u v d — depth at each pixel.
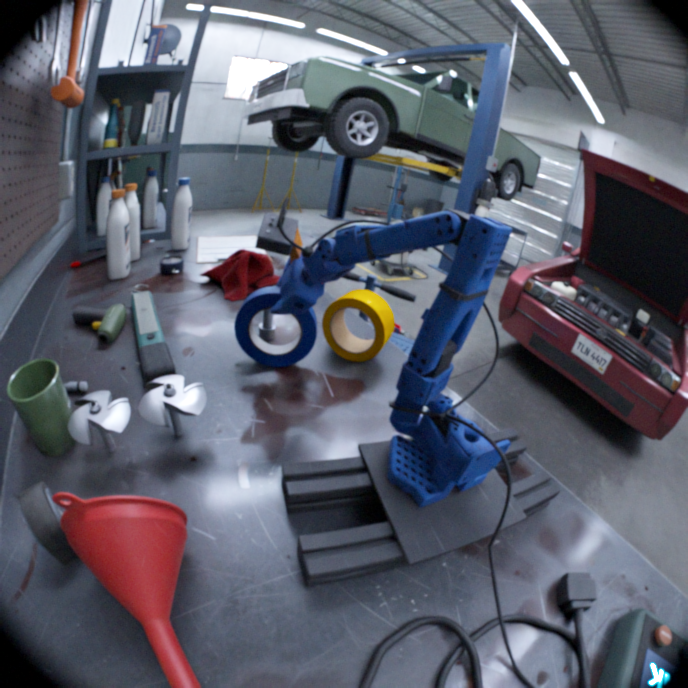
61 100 0.258
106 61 0.654
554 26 2.624
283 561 0.257
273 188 6.444
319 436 0.409
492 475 0.334
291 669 0.162
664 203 1.490
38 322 0.421
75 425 0.243
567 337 2.015
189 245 0.969
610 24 1.857
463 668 0.170
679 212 1.400
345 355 0.567
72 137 0.540
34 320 0.398
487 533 0.266
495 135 3.501
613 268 2.499
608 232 2.284
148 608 0.135
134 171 1.660
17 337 0.313
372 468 0.323
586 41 2.583
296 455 0.376
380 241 0.283
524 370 2.520
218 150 5.255
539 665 0.160
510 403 2.081
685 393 1.294
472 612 0.226
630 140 4.227
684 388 1.314
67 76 0.252
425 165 3.956
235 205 6.166
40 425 0.227
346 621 0.213
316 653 0.180
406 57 4.058
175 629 0.163
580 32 2.426
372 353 0.544
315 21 4.328
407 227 0.263
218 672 0.142
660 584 0.208
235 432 0.384
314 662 0.171
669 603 0.178
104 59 0.615
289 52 4.621
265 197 6.460
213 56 3.893
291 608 0.215
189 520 0.266
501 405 2.045
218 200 5.880
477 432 0.264
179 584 0.204
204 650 0.156
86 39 0.262
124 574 0.137
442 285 0.249
